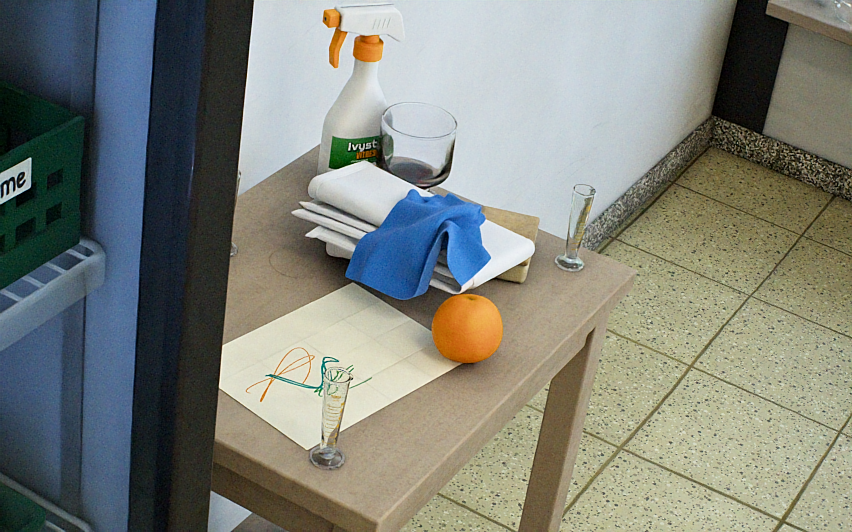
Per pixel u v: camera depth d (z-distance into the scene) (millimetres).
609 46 3111
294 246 1919
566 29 2895
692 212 3625
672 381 3104
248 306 1812
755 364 3183
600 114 3205
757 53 3740
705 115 3825
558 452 2068
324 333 1788
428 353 1783
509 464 2848
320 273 1881
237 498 1674
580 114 3110
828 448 2993
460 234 1798
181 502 1244
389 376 1741
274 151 2181
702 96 3749
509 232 1866
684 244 3511
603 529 2740
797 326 3310
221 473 1672
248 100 2078
